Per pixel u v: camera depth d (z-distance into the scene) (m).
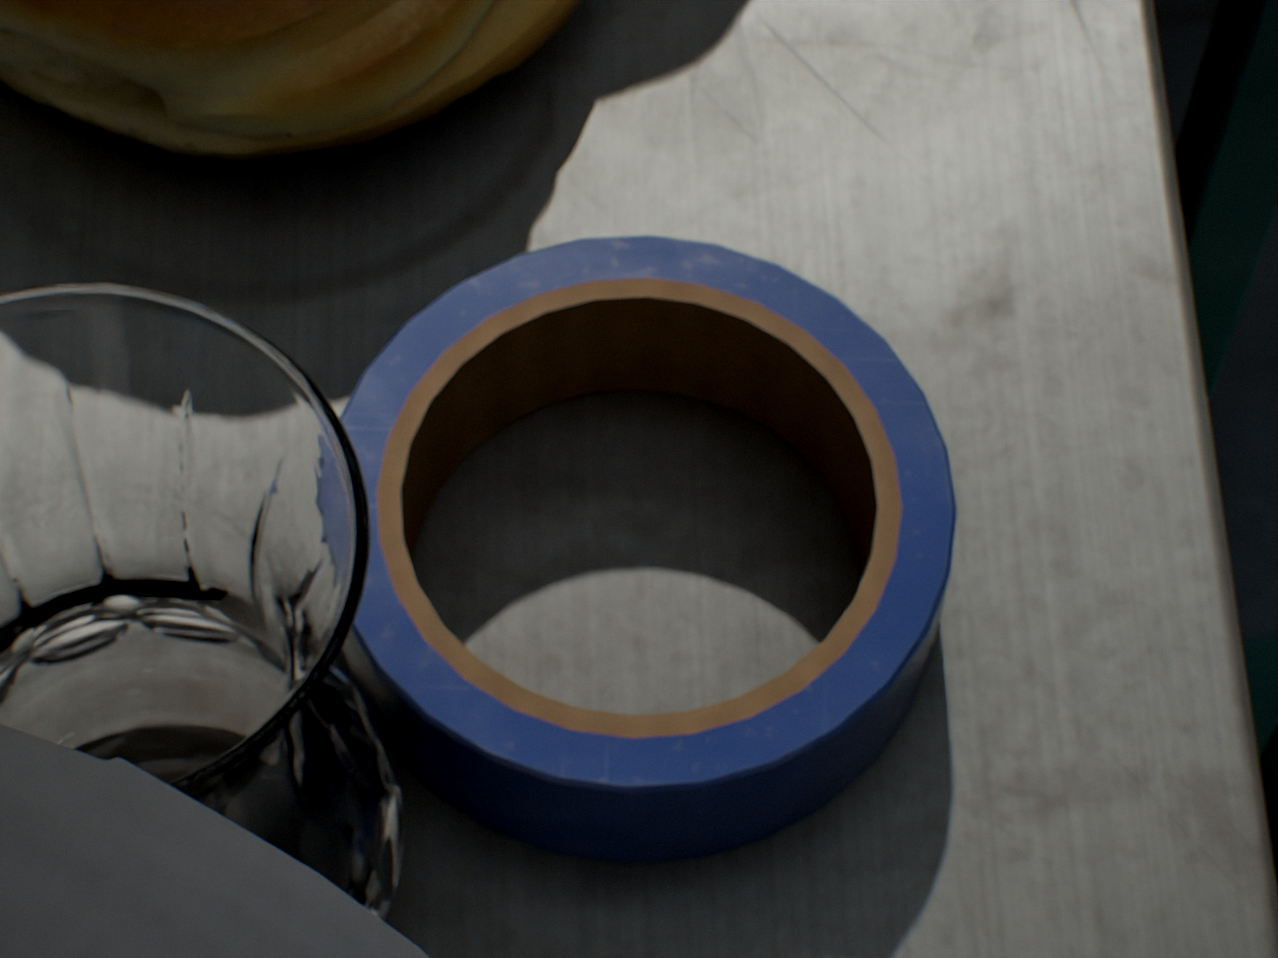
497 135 0.451
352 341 0.434
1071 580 0.419
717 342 0.416
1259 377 1.458
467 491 0.423
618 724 0.380
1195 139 0.845
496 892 0.396
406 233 0.442
